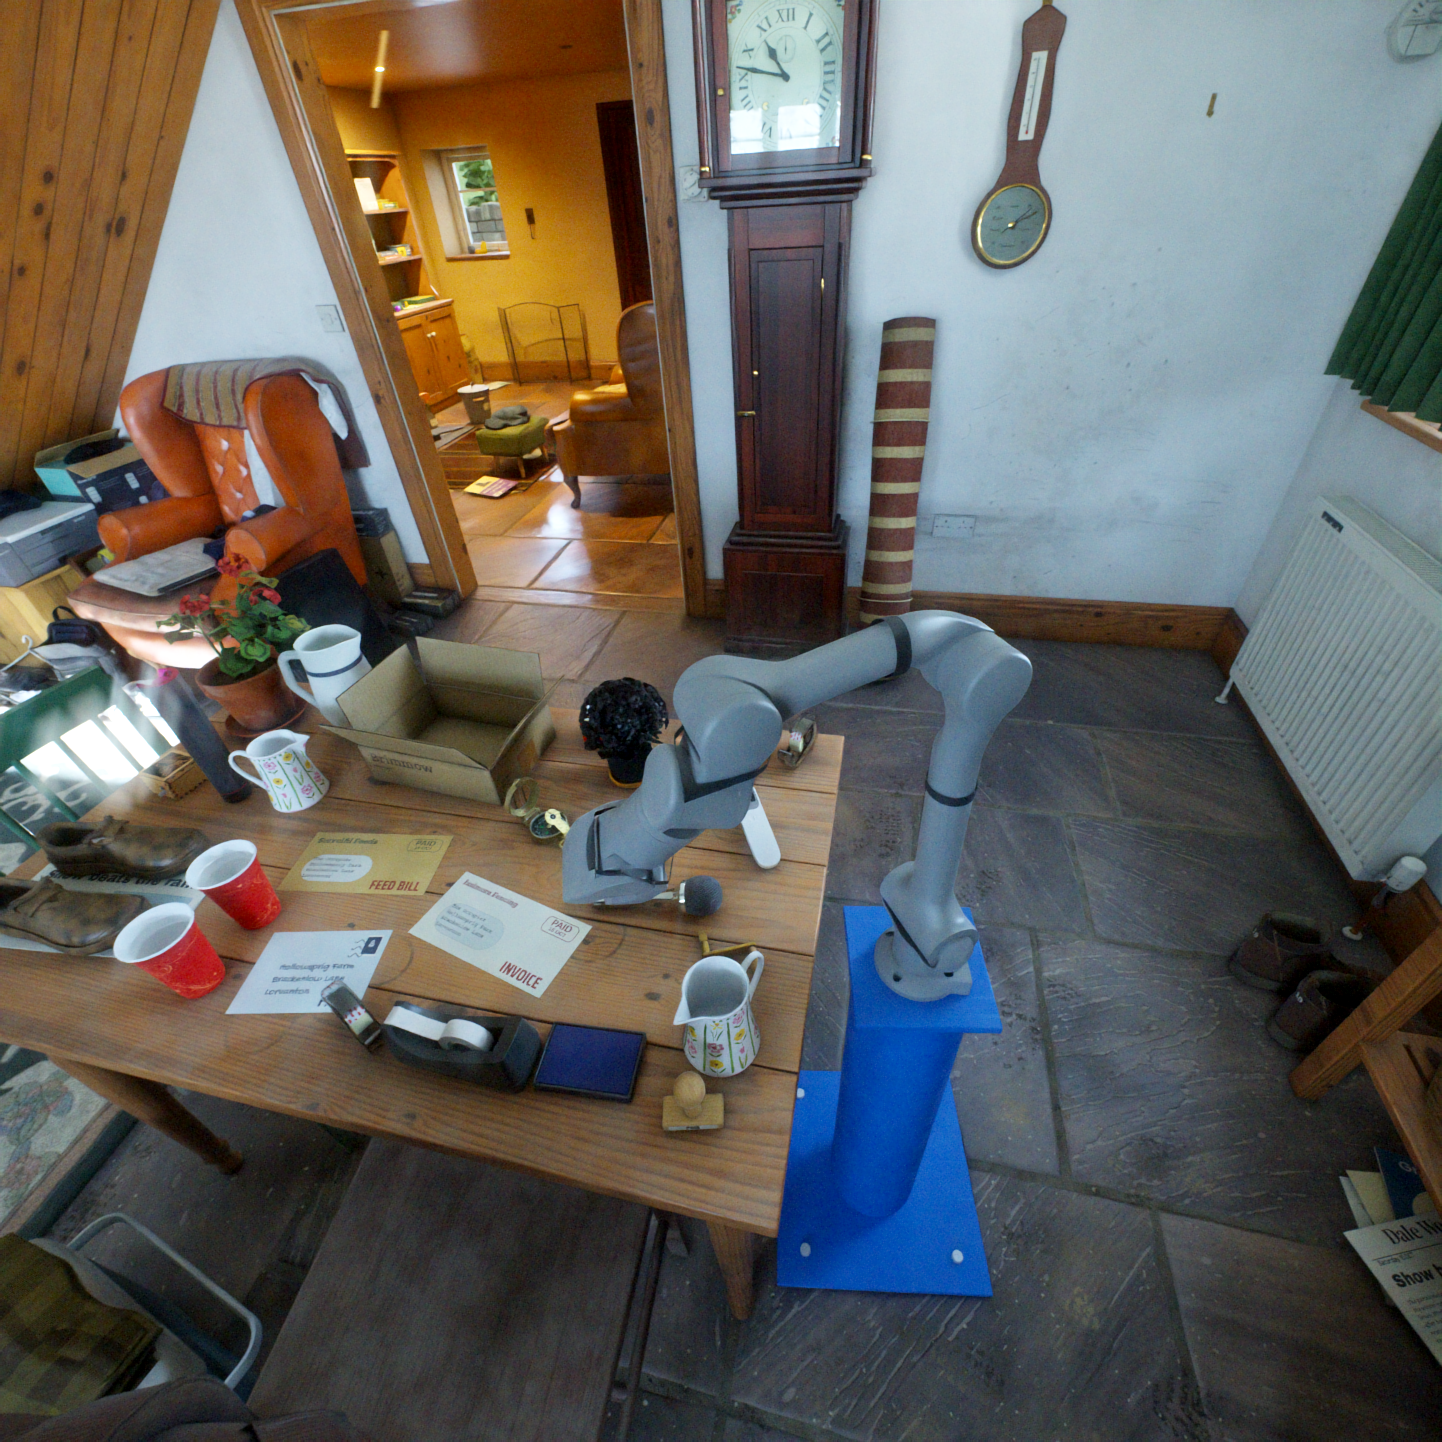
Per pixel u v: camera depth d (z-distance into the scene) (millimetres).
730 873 952
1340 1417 1029
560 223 6072
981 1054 1475
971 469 2403
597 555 3578
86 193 2162
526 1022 740
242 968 874
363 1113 727
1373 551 1640
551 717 1183
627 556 3549
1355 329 1855
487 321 6726
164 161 2299
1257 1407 1041
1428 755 1427
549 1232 882
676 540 3671
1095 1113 1372
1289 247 1870
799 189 1825
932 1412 1055
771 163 1808
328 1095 744
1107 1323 1125
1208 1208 1240
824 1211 1256
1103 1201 1256
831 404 2175
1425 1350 1079
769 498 2404
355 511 3000
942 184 1948
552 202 5987
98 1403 417
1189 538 2386
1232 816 1959
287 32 2094
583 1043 762
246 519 2474
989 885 1817
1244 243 1885
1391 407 1665
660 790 515
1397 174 1742
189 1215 1317
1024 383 2206
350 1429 570
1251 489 2251
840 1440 1040
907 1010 817
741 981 728
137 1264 1260
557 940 880
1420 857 1562
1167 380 2117
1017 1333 1121
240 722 1247
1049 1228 1229
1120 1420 1039
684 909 879
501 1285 842
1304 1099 1372
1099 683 2481
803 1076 1446
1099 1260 1189
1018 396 2233
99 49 1880
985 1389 1072
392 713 1159
